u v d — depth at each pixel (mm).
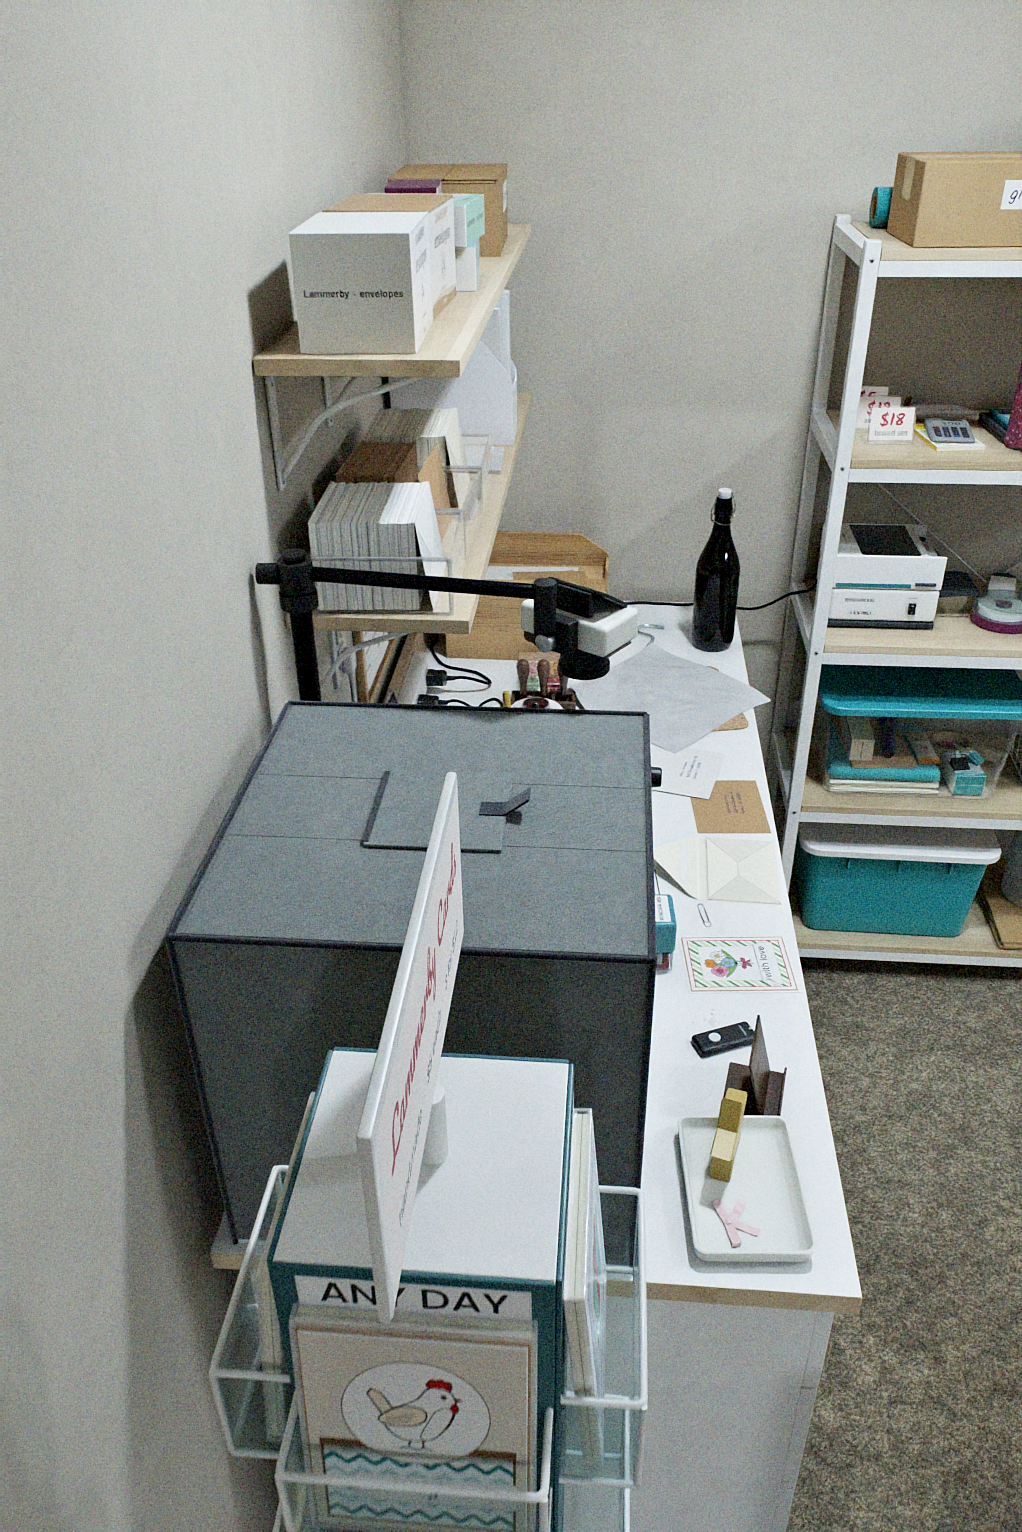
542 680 2051
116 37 886
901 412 2021
